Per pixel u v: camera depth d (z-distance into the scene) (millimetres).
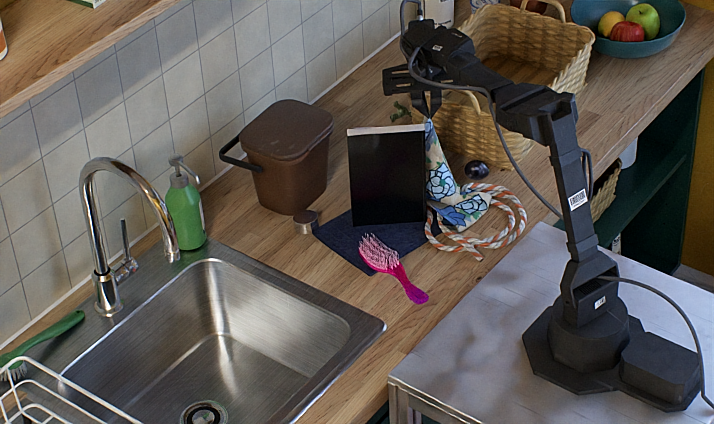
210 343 2701
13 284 2441
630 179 3392
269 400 2578
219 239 2674
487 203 2691
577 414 2246
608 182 3214
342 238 2654
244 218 2719
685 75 3044
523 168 2802
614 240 3579
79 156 2466
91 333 2486
